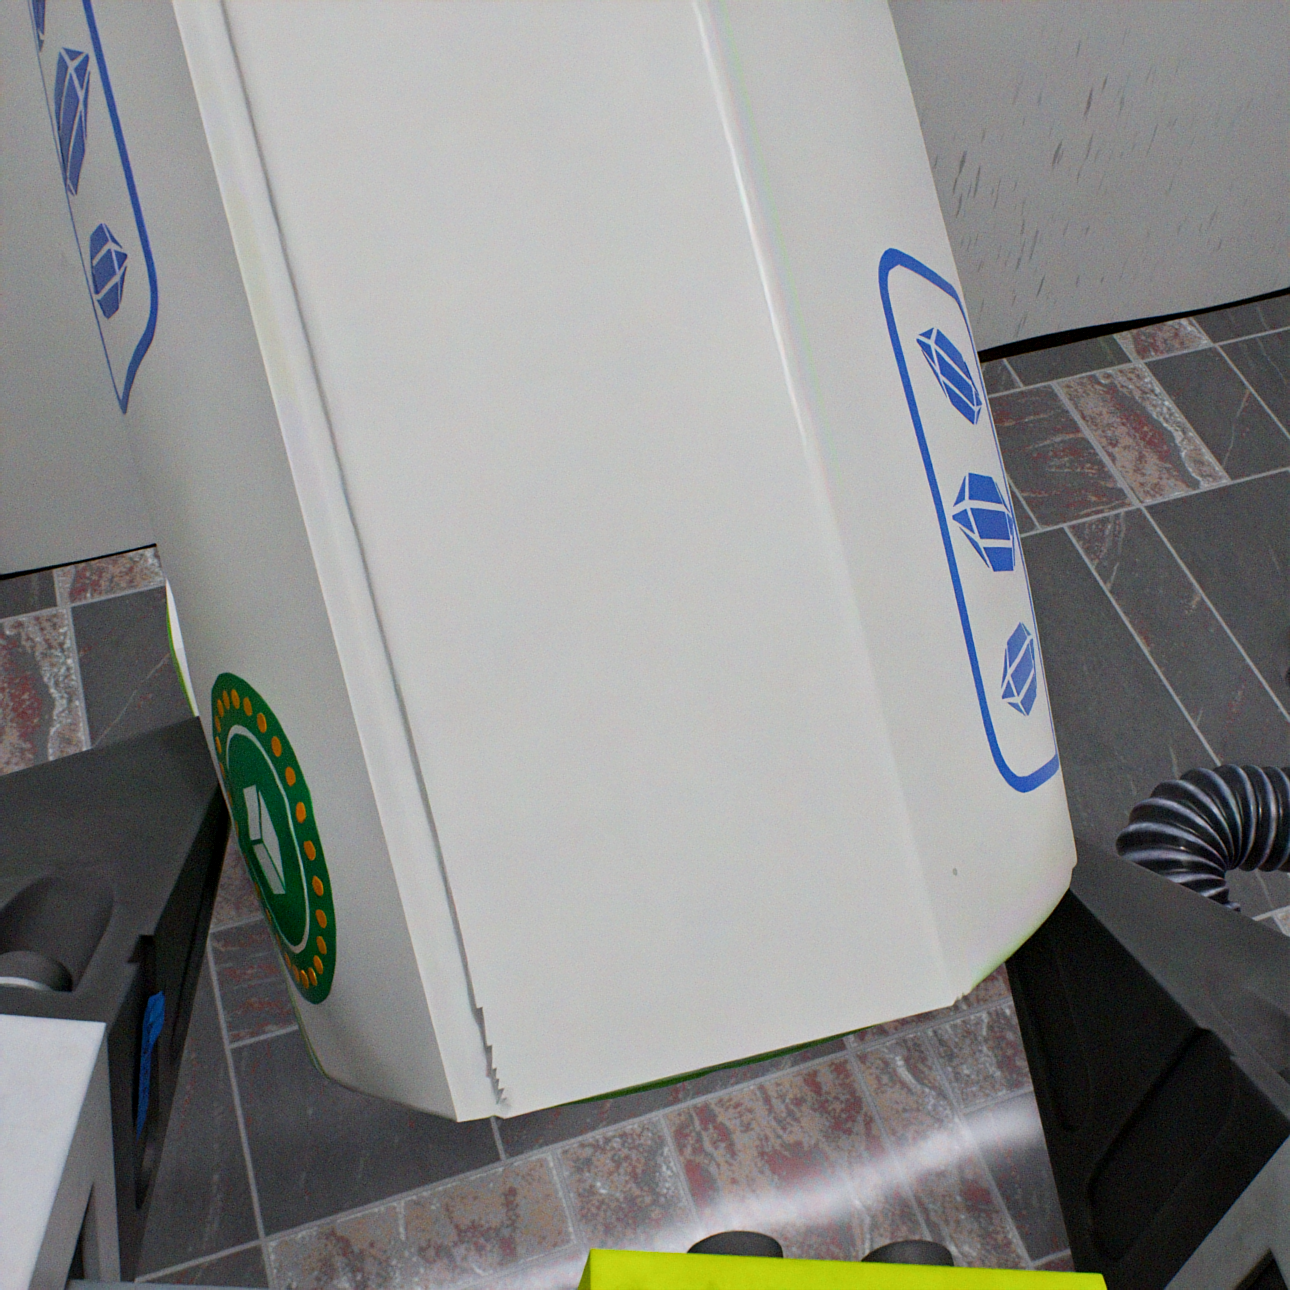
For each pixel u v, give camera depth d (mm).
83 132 101
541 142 83
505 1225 494
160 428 101
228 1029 530
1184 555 674
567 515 84
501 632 84
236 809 110
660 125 83
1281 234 747
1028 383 736
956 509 99
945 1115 520
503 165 83
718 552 84
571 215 83
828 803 84
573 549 84
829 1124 517
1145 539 679
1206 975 129
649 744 84
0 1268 75
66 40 100
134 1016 104
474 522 83
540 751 84
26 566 646
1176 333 761
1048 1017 147
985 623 100
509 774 84
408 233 83
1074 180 676
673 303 83
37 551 640
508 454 83
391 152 83
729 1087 524
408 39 83
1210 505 693
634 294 83
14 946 102
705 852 84
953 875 88
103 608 637
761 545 84
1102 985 136
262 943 550
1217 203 713
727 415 84
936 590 93
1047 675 633
